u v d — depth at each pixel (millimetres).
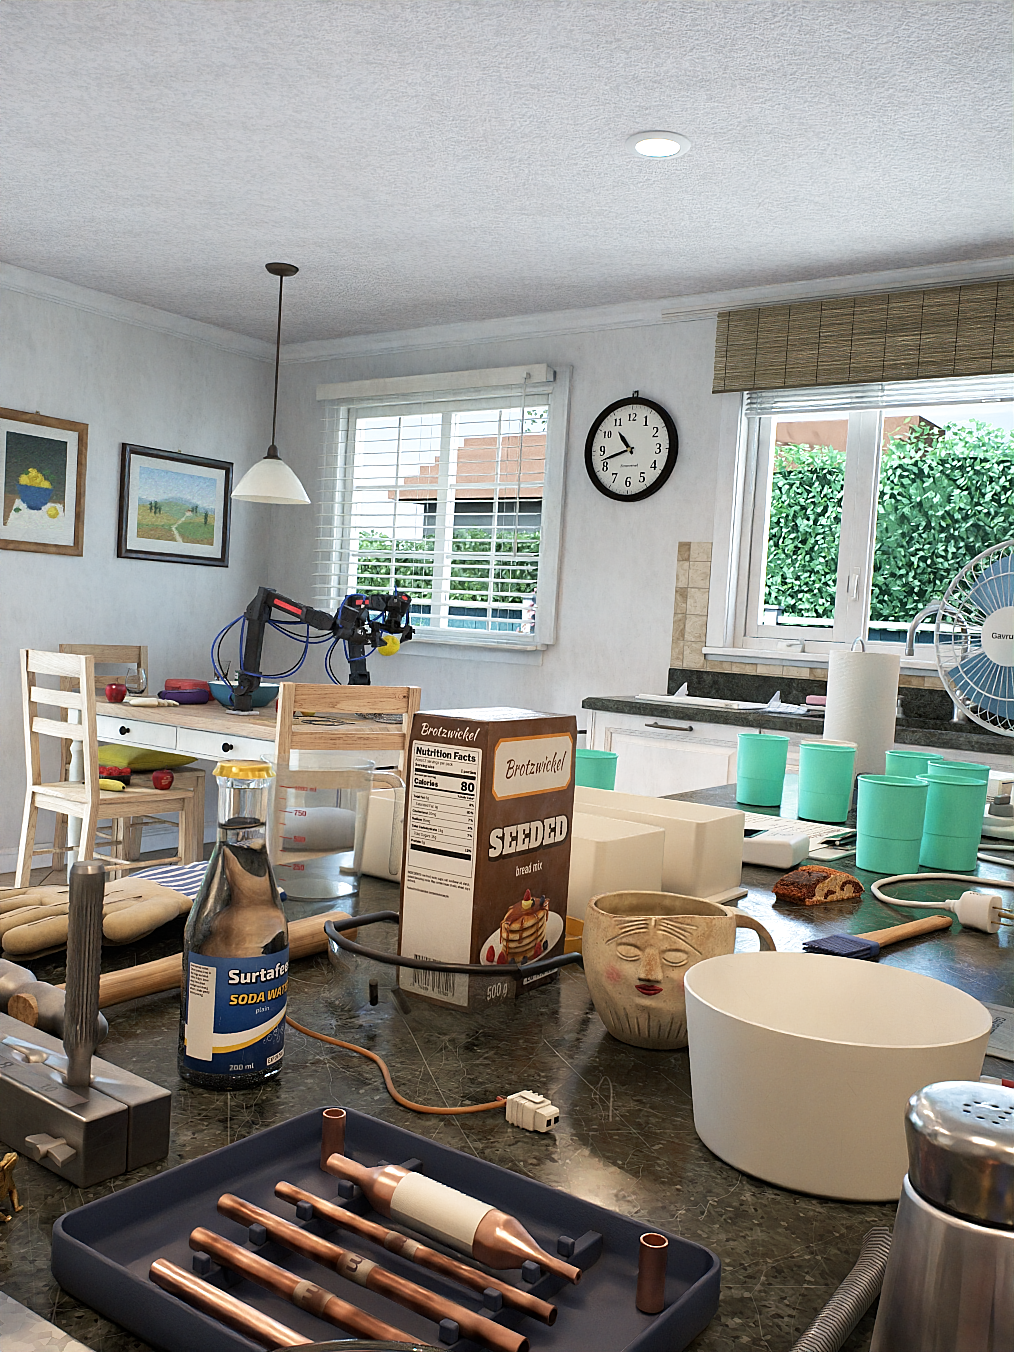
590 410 4838
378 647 4385
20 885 4314
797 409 4318
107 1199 446
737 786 1752
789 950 941
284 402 5867
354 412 5656
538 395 5040
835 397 4255
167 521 5413
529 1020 739
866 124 2940
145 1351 392
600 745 4093
